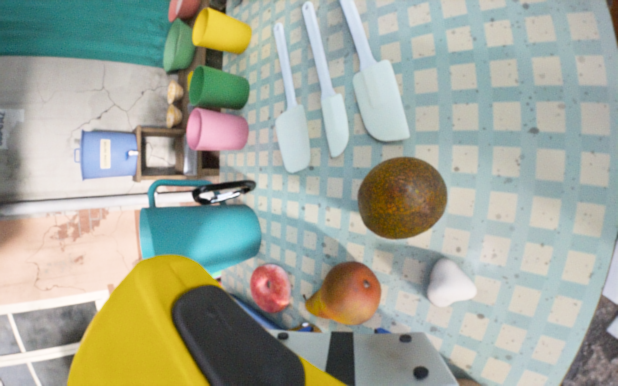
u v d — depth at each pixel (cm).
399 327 23.6
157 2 141.8
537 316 12.7
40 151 111.2
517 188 14.4
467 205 18.0
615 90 6.8
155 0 140.1
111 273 147.4
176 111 141.6
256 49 40.3
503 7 12.1
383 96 22.6
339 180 29.4
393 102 22.0
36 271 115.4
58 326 130.7
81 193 130.6
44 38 101.8
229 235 38.7
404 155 22.6
